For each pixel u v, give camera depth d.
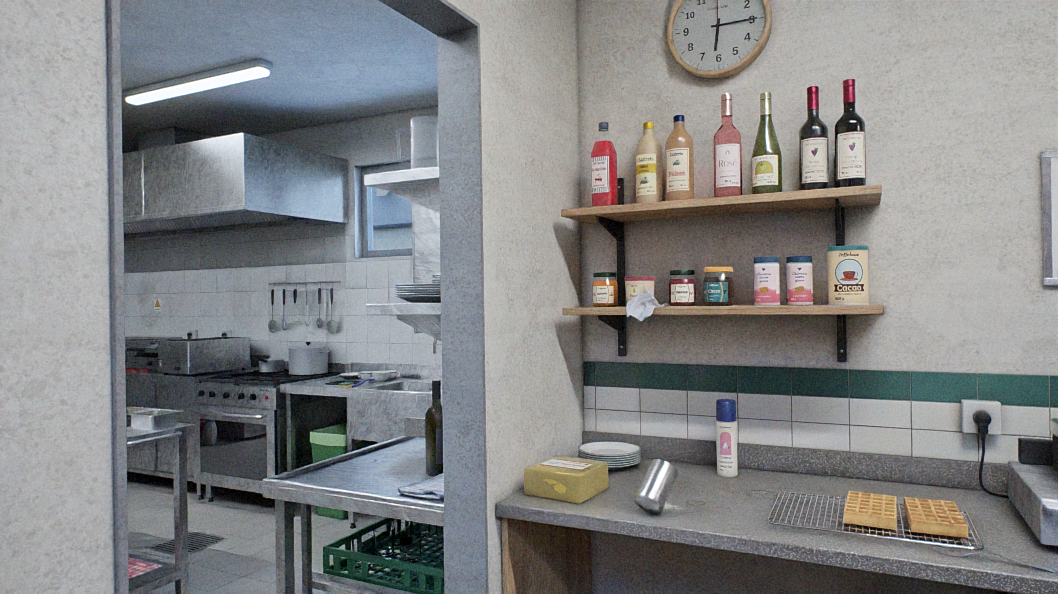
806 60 1.920
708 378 2.040
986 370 1.734
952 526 1.353
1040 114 1.681
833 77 1.889
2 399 0.732
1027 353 1.695
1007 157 1.712
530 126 1.904
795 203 1.772
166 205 4.584
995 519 1.507
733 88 2.009
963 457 1.751
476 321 1.638
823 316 1.904
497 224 1.725
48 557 0.771
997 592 1.726
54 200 0.782
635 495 1.581
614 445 2.107
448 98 1.670
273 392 4.474
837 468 1.875
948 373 1.765
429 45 3.636
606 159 2.021
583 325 2.226
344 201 5.070
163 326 6.057
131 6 3.105
